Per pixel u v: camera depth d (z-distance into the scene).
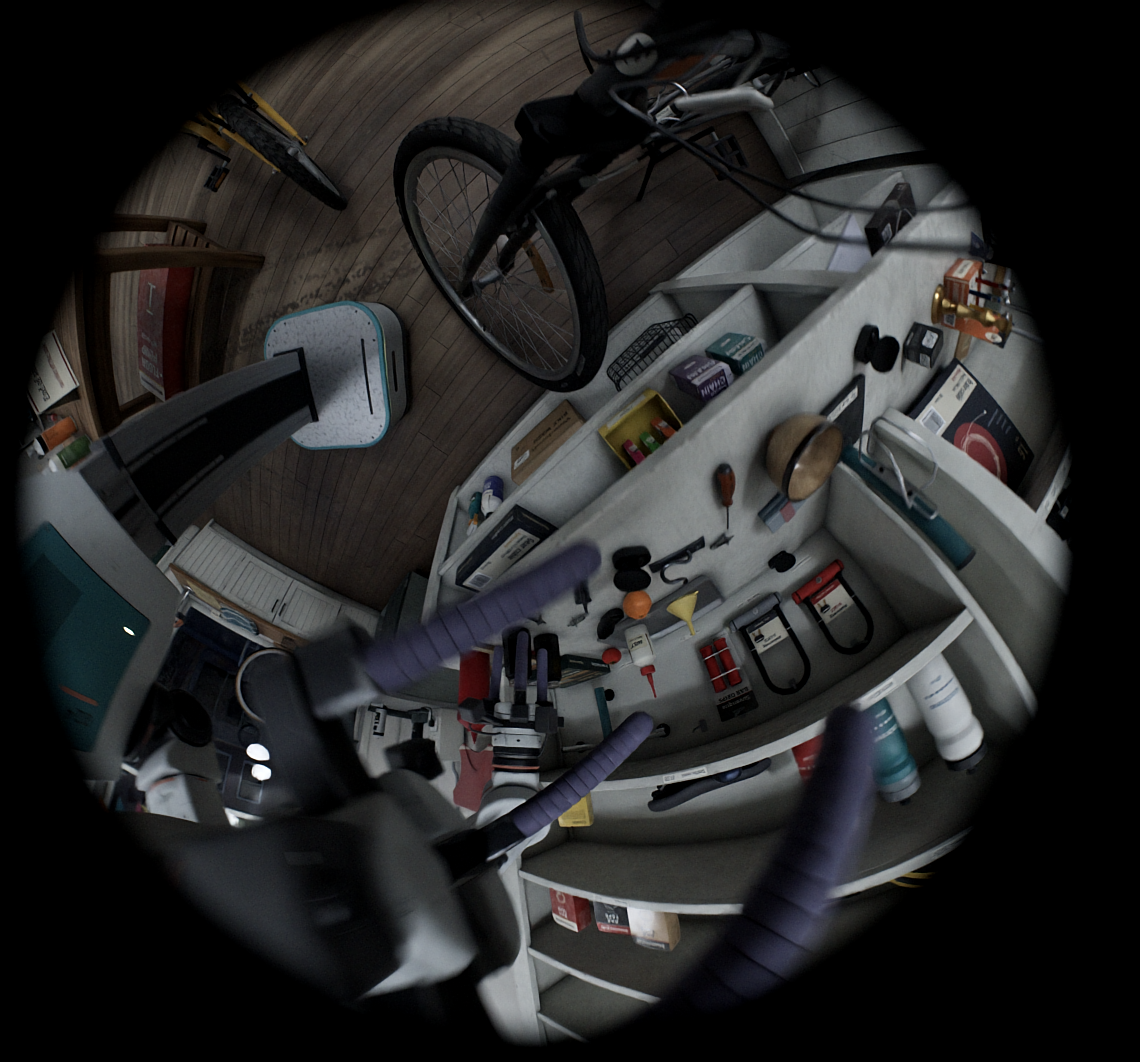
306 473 1.032
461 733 1.055
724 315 0.370
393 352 0.645
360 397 0.648
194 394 0.202
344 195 0.323
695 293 0.535
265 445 0.445
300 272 0.459
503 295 0.707
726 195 0.393
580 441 0.560
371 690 0.051
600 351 0.397
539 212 0.190
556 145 0.079
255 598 1.131
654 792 0.311
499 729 0.261
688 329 0.732
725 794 0.306
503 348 0.743
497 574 0.741
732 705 0.421
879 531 0.233
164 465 0.163
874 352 0.147
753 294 0.329
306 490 1.097
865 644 0.247
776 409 0.237
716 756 0.278
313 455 0.979
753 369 0.223
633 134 0.078
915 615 0.162
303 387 0.555
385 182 0.337
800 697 0.325
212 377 0.549
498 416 1.021
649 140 0.204
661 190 0.430
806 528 0.436
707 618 0.619
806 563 0.460
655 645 0.697
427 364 0.835
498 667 0.364
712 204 0.434
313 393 0.596
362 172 0.283
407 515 1.307
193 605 0.886
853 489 0.272
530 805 0.075
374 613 1.922
